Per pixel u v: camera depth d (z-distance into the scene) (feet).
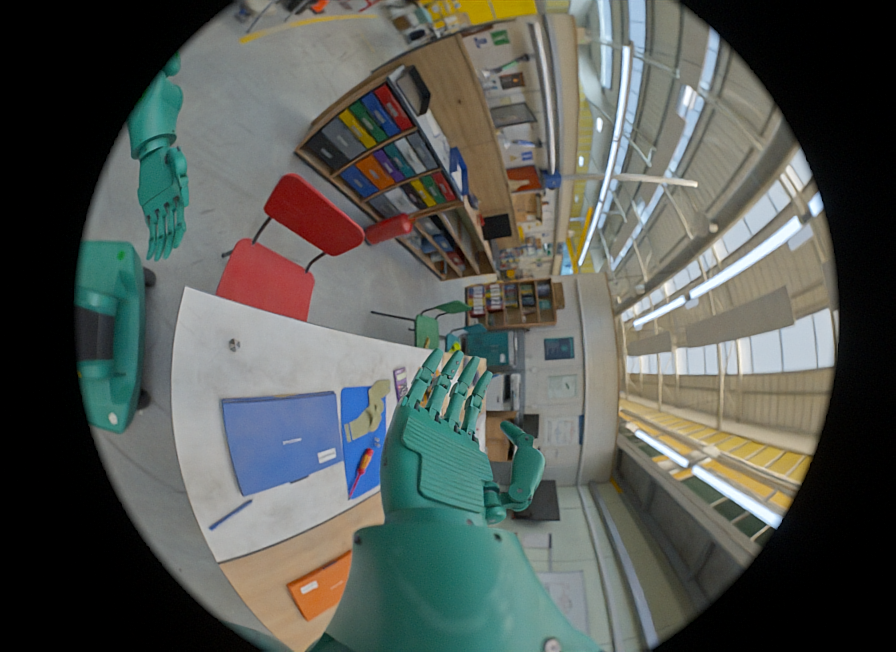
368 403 2.052
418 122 2.652
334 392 1.619
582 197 42.269
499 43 4.127
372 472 1.847
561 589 2.230
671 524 2.301
